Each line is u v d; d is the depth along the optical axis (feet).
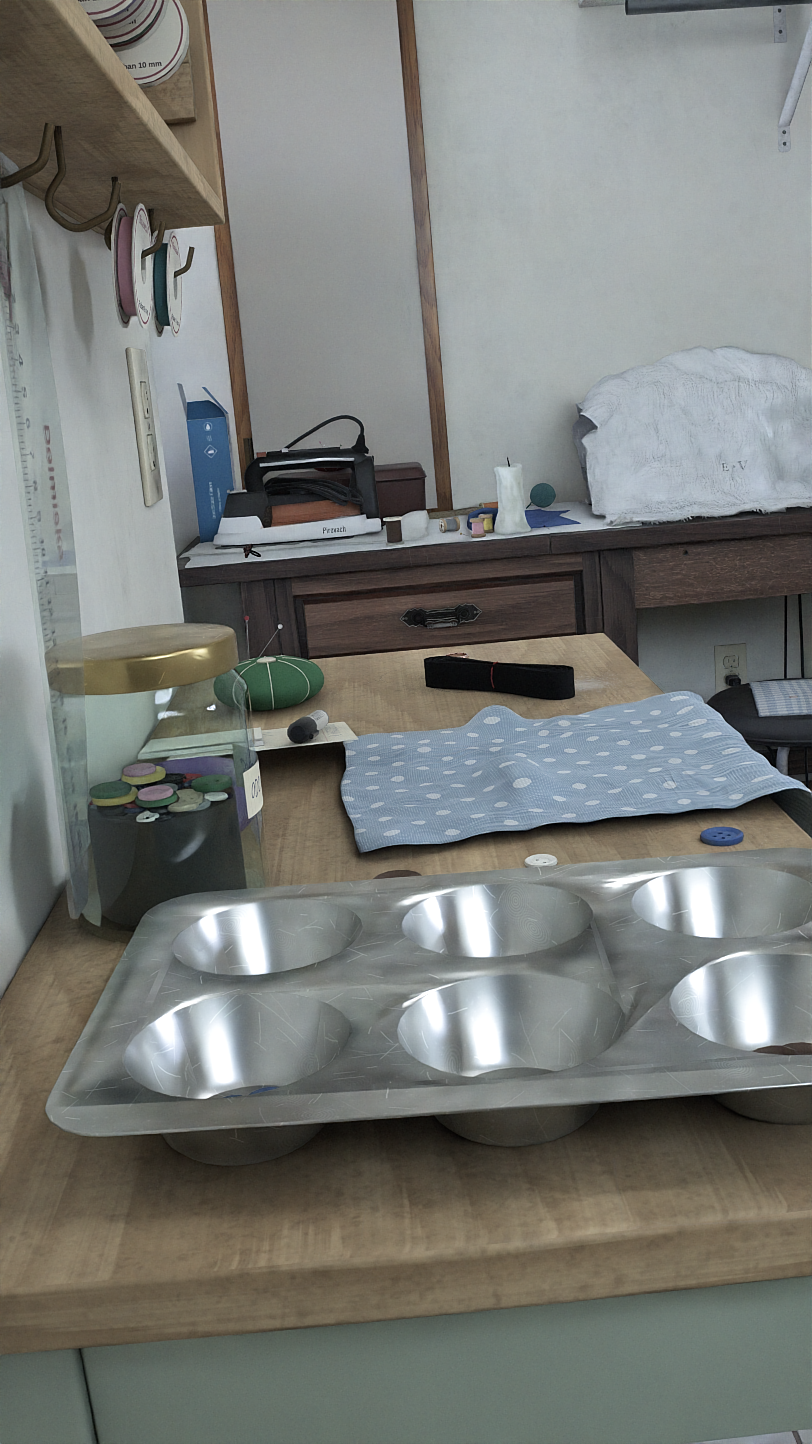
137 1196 1.260
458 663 3.185
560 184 8.957
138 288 2.244
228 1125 1.194
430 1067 1.265
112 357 3.043
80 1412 1.251
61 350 2.507
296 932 1.712
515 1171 1.249
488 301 9.113
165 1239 1.190
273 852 2.183
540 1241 1.151
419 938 1.646
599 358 9.227
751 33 8.780
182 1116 1.215
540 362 9.219
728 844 2.030
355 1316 1.160
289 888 1.756
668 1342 1.278
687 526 7.406
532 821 2.162
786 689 7.607
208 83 2.909
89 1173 1.305
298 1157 1.303
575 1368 1.281
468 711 2.988
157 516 3.504
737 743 2.439
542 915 1.687
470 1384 1.280
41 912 2.011
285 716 3.091
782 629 9.711
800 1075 1.191
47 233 2.468
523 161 8.914
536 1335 1.270
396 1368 1.273
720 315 9.191
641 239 9.057
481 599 7.530
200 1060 1.436
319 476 8.425
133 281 2.205
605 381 8.212
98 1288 1.144
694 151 8.939
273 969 1.710
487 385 9.241
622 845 2.075
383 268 8.928
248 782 1.882
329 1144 1.322
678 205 9.015
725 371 8.258
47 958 1.834
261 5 8.524
